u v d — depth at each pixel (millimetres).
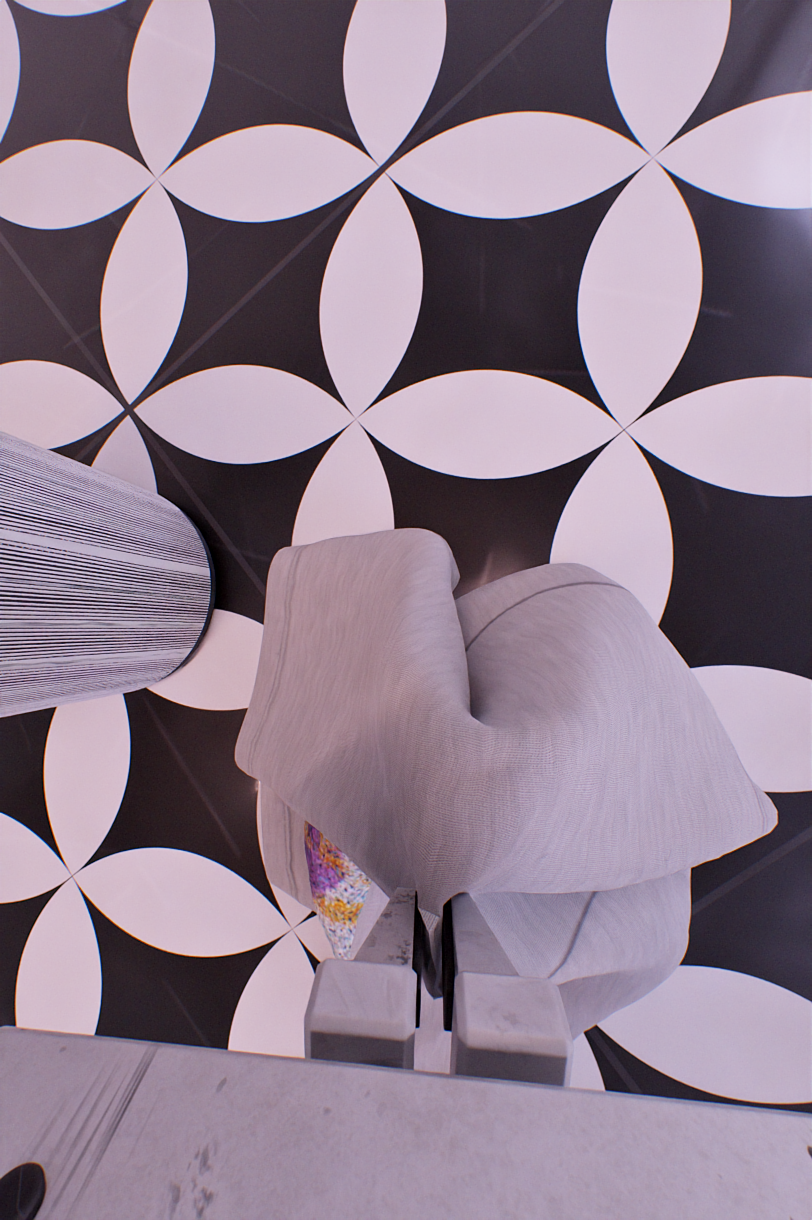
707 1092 196
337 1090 61
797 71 203
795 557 197
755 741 197
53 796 253
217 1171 53
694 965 198
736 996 195
